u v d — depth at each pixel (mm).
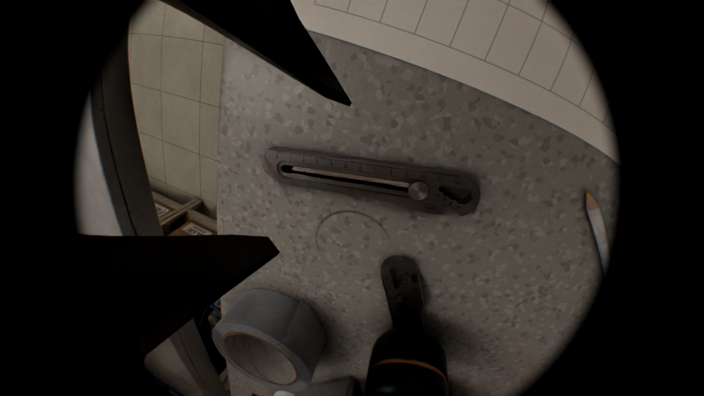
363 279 202
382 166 151
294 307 226
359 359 248
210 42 1072
